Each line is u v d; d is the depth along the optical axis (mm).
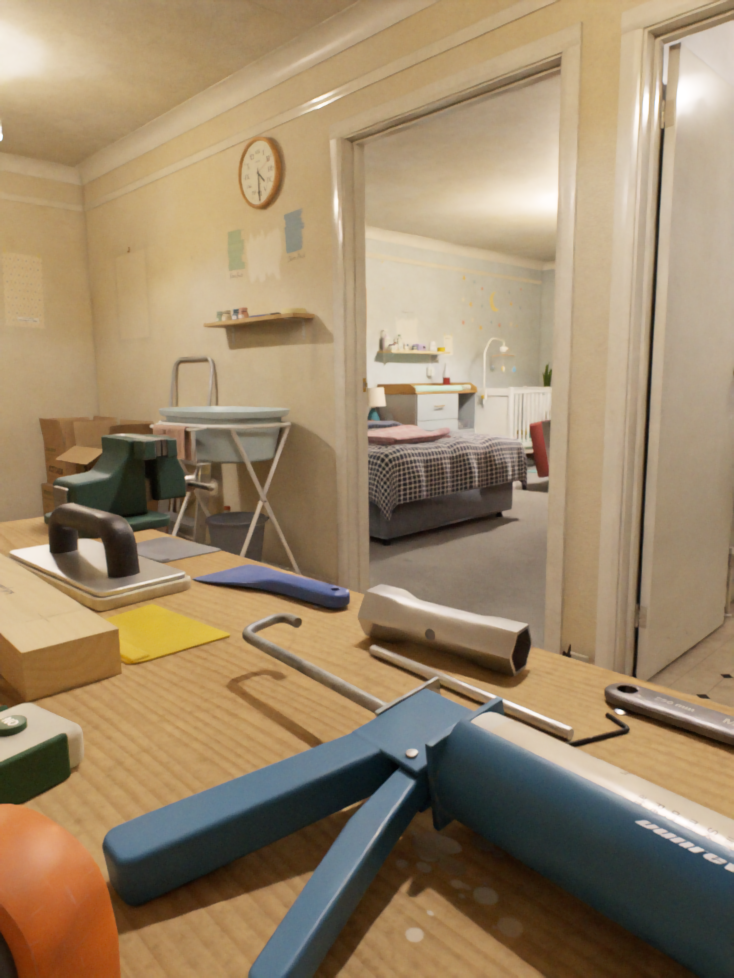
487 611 3046
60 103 3493
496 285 7984
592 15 2050
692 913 217
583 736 398
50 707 441
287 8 2626
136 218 4173
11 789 335
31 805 339
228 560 797
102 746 393
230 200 3462
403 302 6933
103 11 2631
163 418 4221
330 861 259
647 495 2230
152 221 4040
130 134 3926
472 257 7615
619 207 2043
